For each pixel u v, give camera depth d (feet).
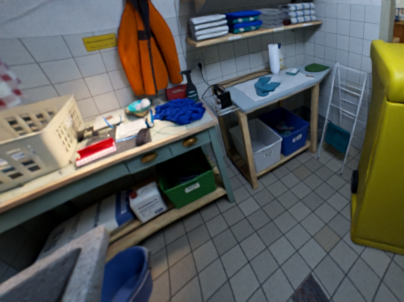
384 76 2.926
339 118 7.366
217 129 6.552
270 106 7.719
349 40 6.124
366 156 4.347
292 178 5.988
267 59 7.021
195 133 3.991
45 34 3.382
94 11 3.702
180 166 5.605
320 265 3.682
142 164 3.425
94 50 3.879
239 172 6.278
